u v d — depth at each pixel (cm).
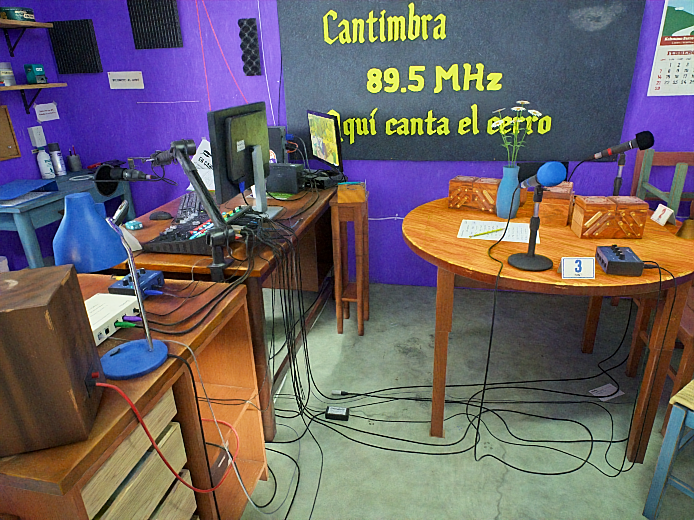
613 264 134.7
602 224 161.8
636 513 148.7
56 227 310.9
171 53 283.2
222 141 175.2
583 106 244.1
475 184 193.7
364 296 260.3
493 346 237.8
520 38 238.7
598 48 233.1
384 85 261.4
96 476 86.7
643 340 198.5
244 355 146.2
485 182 192.1
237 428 158.7
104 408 90.2
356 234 229.4
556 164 127.2
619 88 237.6
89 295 136.5
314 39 260.3
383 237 298.0
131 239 167.5
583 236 164.2
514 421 188.2
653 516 144.9
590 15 228.8
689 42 225.7
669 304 143.5
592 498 154.3
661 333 147.3
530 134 254.6
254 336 164.6
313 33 259.3
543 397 200.9
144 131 306.5
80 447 81.0
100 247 89.4
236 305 134.0
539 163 259.6
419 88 257.5
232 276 147.9
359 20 251.3
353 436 183.8
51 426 79.3
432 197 281.6
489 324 257.7
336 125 224.5
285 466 171.2
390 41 252.3
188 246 161.8
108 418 87.5
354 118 271.1
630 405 194.4
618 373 214.1
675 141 243.1
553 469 165.7
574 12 229.7
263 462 162.0
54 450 80.5
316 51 262.5
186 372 109.4
